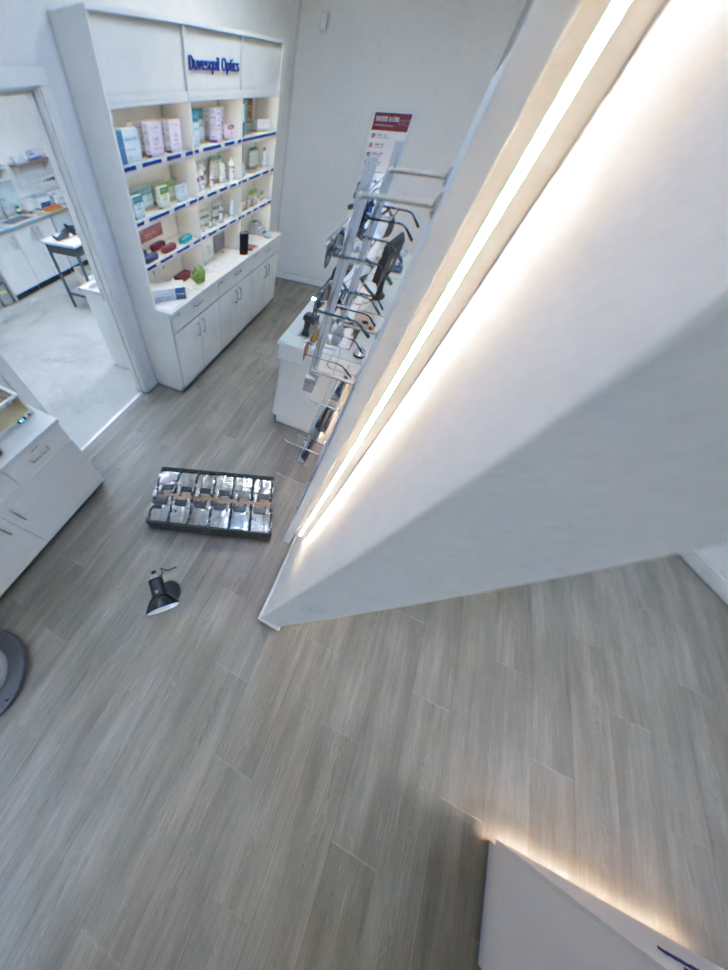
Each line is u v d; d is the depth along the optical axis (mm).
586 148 197
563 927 855
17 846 1235
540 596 1846
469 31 2105
